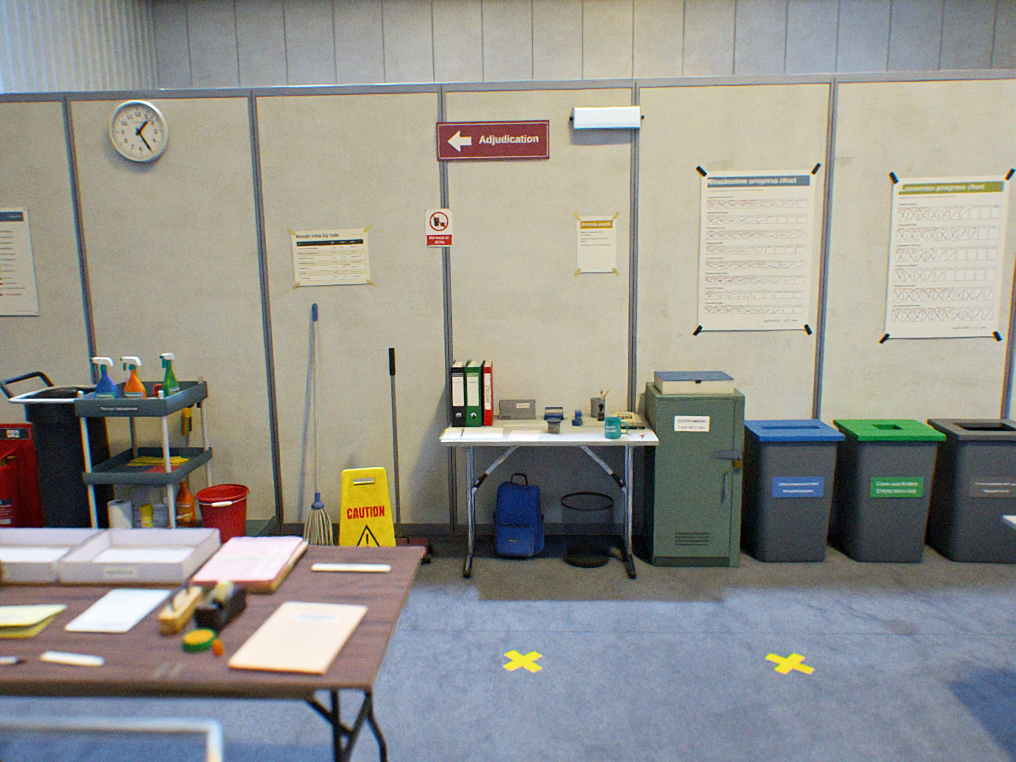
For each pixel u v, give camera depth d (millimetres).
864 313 4278
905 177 4148
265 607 1997
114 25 16142
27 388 4558
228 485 4243
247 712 2870
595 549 4305
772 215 4202
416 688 3010
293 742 2693
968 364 4301
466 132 4197
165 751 2655
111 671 1704
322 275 4365
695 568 4075
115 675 1688
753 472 4162
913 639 3322
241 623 1913
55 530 2409
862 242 4214
